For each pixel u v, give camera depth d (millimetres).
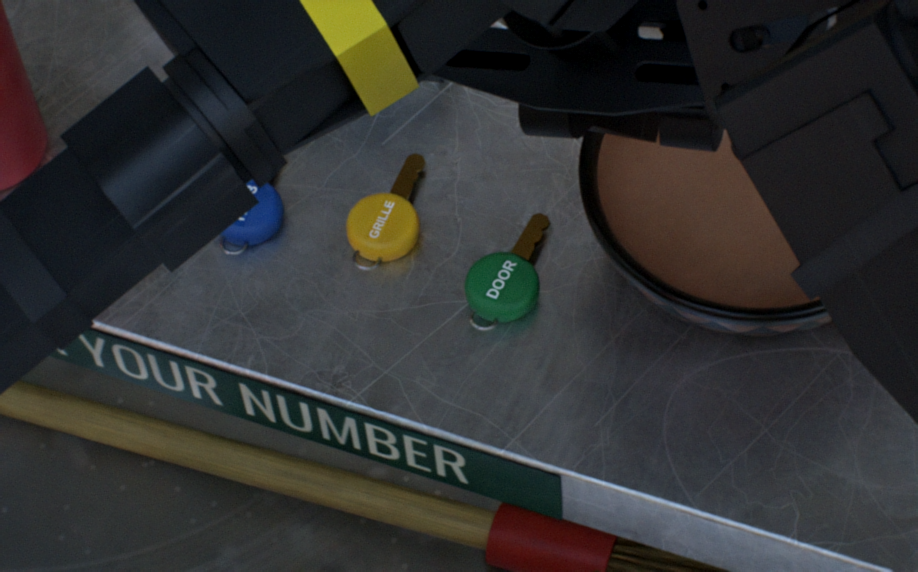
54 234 688
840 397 987
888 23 527
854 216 534
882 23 525
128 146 688
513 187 1051
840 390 989
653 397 992
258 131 686
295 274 1034
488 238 1038
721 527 963
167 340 1020
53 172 697
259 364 1011
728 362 999
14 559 1613
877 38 522
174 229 685
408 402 997
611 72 794
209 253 1042
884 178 528
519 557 1546
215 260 1040
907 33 527
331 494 1584
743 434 981
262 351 1014
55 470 1648
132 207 682
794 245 542
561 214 1043
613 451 980
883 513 958
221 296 1030
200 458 1607
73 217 689
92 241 684
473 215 1045
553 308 1018
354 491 1580
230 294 1030
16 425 1668
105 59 1102
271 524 1617
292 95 690
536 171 1055
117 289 694
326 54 679
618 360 1002
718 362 999
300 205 1053
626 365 1001
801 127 533
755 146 542
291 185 1059
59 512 1630
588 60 798
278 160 705
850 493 964
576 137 847
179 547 1612
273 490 1602
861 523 956
